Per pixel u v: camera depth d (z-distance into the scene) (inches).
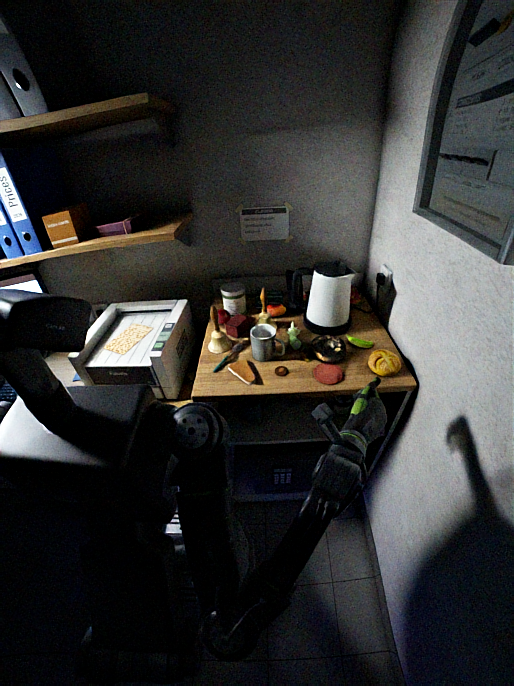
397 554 33.80
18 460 13.43
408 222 29.85
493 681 16.69
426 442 28.73
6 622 36.16
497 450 17.77
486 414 19.30
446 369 25.03
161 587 19.25
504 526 16.08
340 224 40.83
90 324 52.08
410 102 24.12
